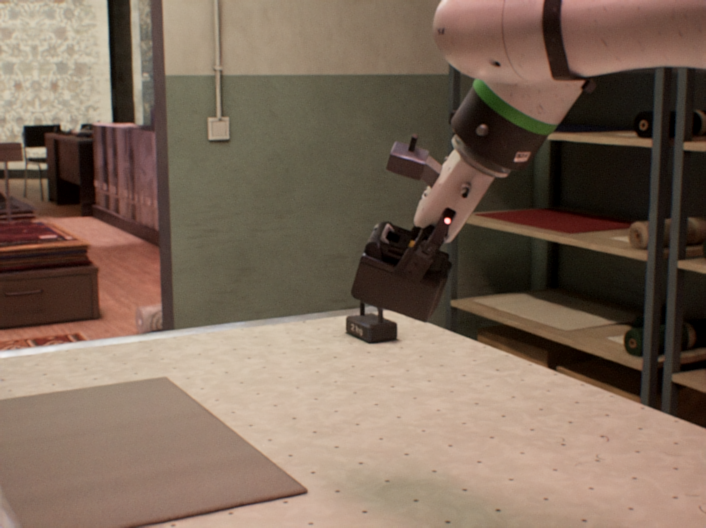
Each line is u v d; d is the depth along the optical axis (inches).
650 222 129.46
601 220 159.89
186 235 156.62
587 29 35.54
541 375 75.00
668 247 135.71
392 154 46.53
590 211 172.37
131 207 358.82
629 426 63.97
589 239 142.73
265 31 157.52
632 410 67.03
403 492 53.97
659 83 126.12
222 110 156.26
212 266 159.31
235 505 52.09
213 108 155.56
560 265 180.48
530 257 187.30
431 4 170.05
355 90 166.03
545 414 66.33
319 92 163.18
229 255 160.33
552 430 63.32
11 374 75.98
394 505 52.34
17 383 73.72
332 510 51.77
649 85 158.03
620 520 50.42
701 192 150.66
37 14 547.17
